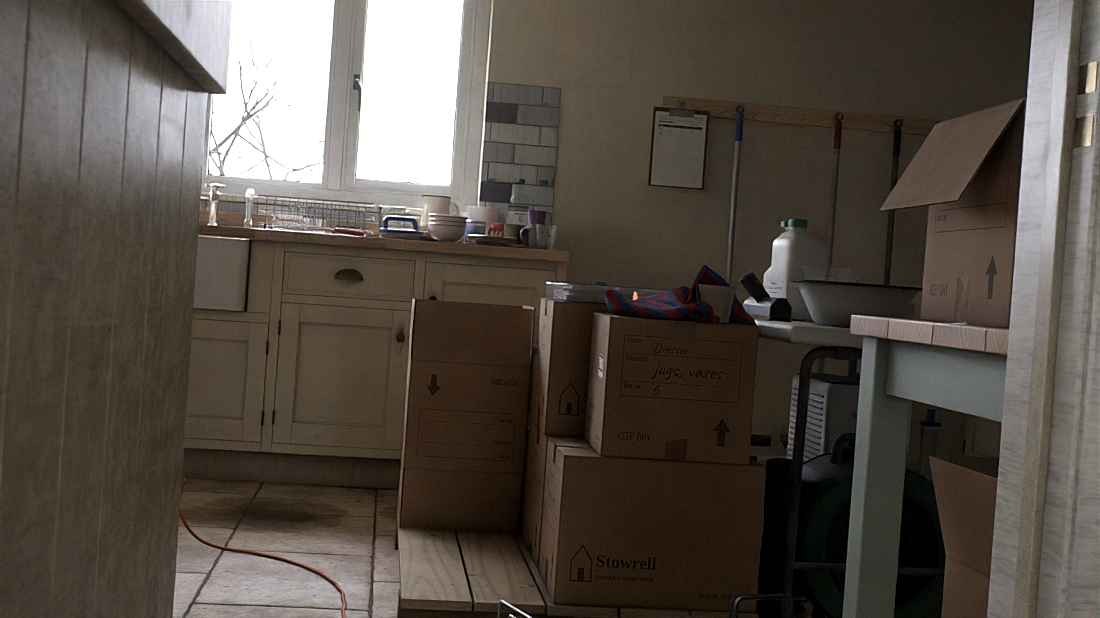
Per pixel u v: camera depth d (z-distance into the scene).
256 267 4.915
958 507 2.109
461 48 5.689
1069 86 1.437
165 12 0.926
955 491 2.109
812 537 3.174
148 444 1.090
